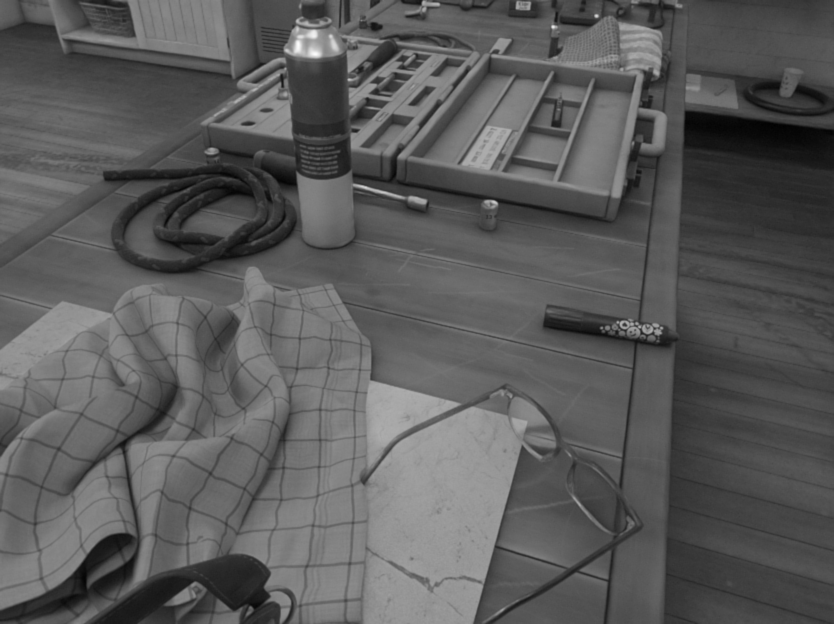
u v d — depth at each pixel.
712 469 1.581
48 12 4.305
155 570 0.364
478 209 0.768
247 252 0.676
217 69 3.695
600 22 1.125
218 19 3.438
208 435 0.470
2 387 0.520
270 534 0.416
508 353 0.571
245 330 0.515
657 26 1.388
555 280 0.658
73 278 0.644
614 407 0.523
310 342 0.545
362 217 0.747
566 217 0.758
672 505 1.498
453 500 0.446
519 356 0.568
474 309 0.618
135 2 3.536
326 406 0.500
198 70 3.732
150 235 0.708
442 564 0.409
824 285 2.197
